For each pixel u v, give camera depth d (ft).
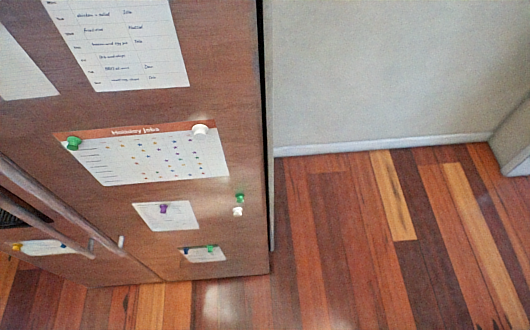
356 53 4.743
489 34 4.607
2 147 2.061
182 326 5.278
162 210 2.880
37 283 5.688
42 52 1.489
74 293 5.586
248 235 3.754
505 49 4.862
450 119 6.256
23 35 1.409
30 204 2.743
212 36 1.485
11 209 2.372
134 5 1.331
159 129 2.021
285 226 6.095
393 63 4.953
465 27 4.480
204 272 5.031
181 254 4.186
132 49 1.512
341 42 4.560
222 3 1.353
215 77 1.696
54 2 1.295
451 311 5.271
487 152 6.784
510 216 6.059
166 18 1.391
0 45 1.441
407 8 4.174
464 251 5.756
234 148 2.255
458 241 5.851
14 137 1.987
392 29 4.431
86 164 2.291
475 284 5.469
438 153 6.806
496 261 5.651
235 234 3.696
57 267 4.306
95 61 1.553
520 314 5.214
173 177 2.526
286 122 5.990
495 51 4.882
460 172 6.563
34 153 2.139
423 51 4.792
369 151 6.880
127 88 1.714
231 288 5.559
